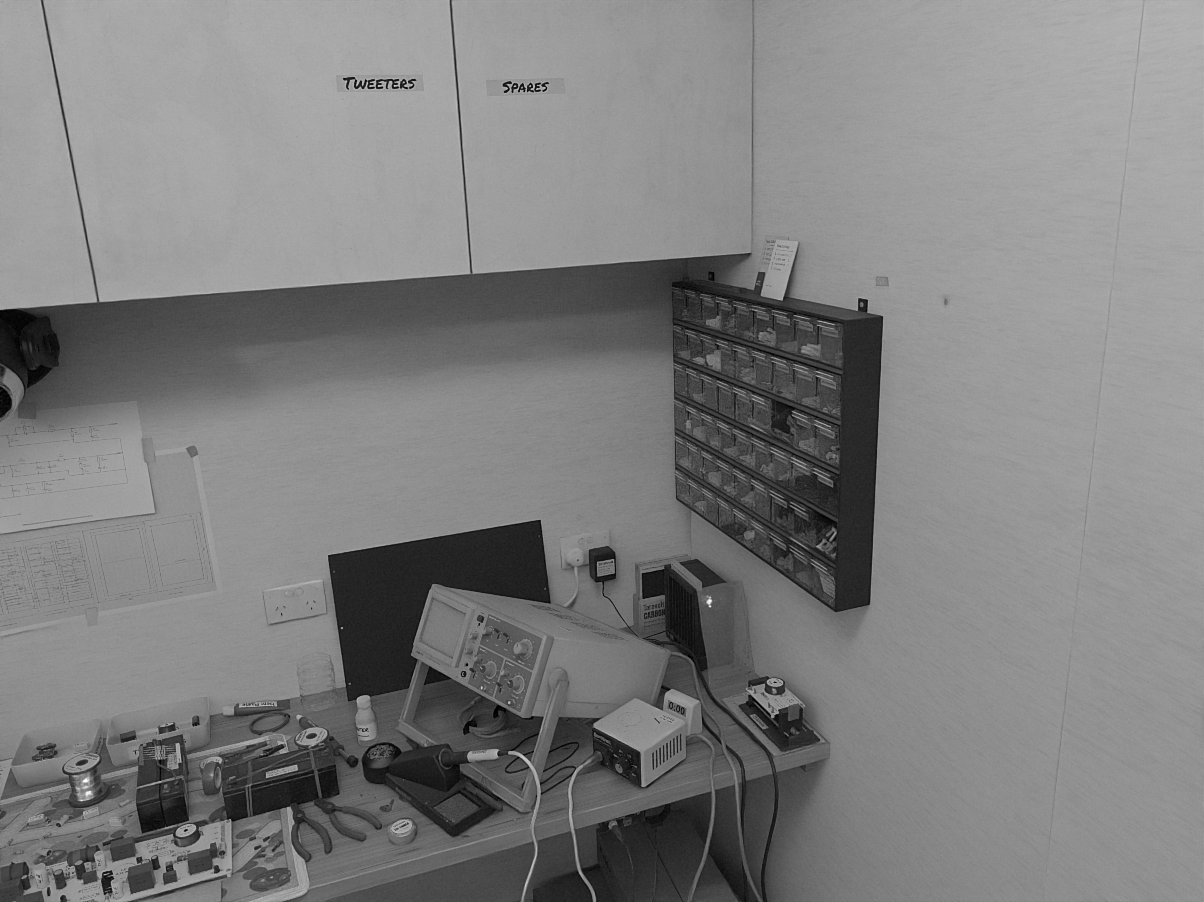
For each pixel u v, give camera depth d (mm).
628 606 2128
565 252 1583
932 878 1449
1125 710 1063
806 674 1730
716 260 1844
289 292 1706
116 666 1762
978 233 1177
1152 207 948
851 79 1373
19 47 1248
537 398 1926
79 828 1528
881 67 1308
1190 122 899
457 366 1850
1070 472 1091
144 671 1783
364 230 1460
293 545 1824
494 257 1543
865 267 1402
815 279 1530
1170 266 938
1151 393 978
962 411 1247
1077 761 1140
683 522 2124
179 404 1687
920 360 1313
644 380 2001
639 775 1558
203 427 1711
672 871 1927
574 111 1529
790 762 1655
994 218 1149
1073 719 1138
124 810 1568
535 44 1481
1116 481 1033
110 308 1610
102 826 1531
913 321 1316
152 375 1659
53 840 1502
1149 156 944
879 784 1552
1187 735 992
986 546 1239
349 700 1875
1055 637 1147
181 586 1766
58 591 1692
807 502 1518
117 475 1678
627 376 1985
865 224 1388
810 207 1516
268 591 1820
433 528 1916
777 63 1550
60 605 1699
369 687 1887
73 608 1709
